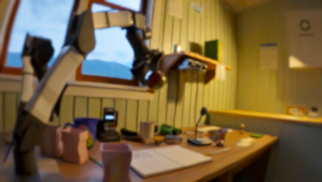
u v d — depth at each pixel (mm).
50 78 362
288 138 1087
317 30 1137
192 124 1550
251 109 1894
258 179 1143
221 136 958
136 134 984
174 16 1357
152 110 1265
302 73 1433
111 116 834
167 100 1358
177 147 784
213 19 1711
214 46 1441
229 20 1933
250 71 1927
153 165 547
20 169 283
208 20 1653
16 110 690
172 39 1355
